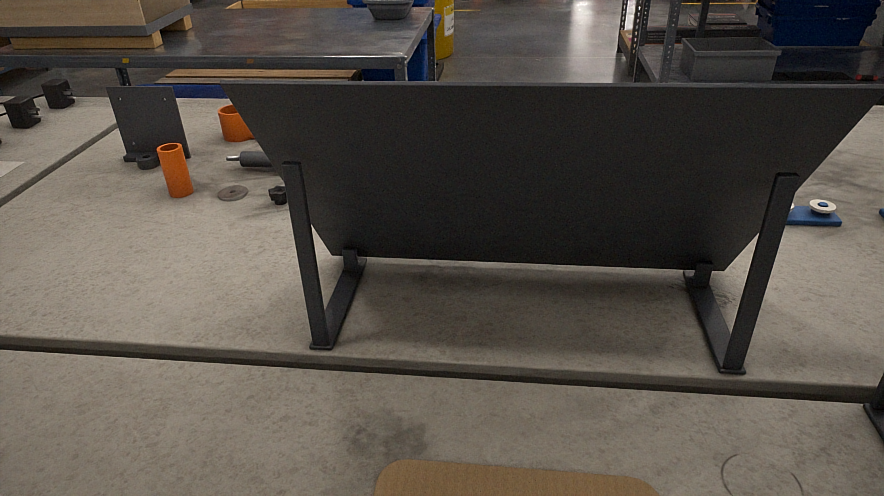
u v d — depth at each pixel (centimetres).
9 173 101.4
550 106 44.8
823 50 360.7
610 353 60.9
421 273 73.6
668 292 69.0
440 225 65.0
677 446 51.3
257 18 307.1
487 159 52.2
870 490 47.3
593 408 55.0
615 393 56.5
